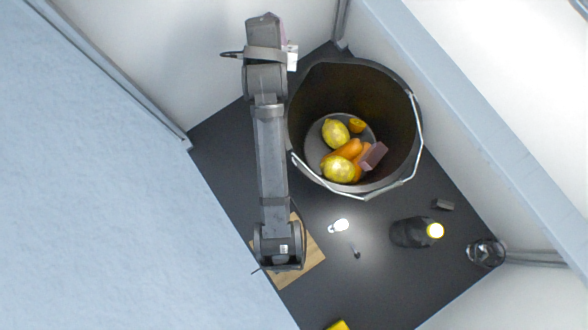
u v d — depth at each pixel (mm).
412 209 1090
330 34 1185
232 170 1135
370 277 1054
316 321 1033
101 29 624
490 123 379
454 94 387
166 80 868
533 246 914
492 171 886
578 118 579
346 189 843
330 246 1076
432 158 1120
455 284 1041
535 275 854
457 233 1071
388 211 1091
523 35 582
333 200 1104
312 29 1083
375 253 1067
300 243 641
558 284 753
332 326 987
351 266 1062
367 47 1084
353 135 1128
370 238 1077
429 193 1098
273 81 575
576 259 347
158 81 852
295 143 985
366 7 416
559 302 693
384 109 1011
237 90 1135
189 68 882
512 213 914
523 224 898
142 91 829
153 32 706
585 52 505
